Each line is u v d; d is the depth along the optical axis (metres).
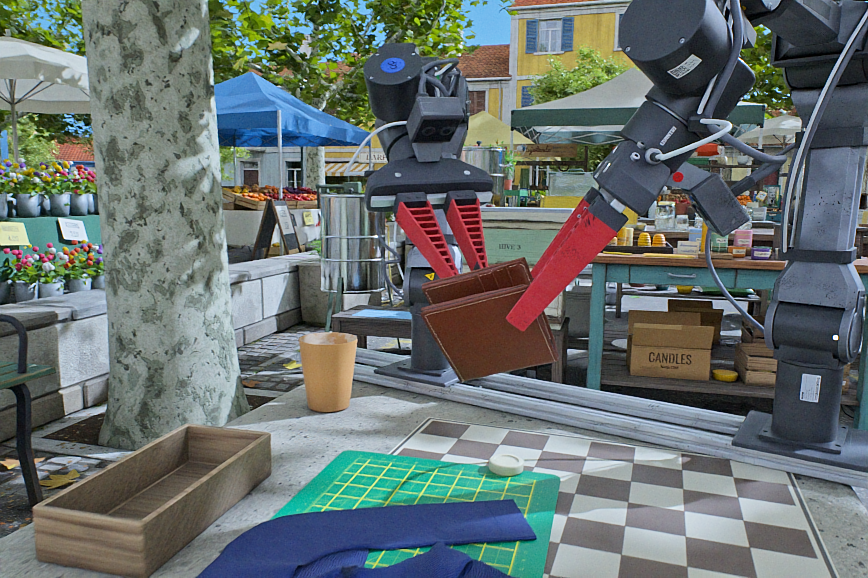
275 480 0.671
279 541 0.538
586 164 10.957
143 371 2.675
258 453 0.654
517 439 0.793
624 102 8.768
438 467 0.702
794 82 0.692
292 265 5.094
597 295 2.910
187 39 2.604
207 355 2.754
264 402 3.287
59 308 3.007
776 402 0.741
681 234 3.369
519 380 0.974
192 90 2.636
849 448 0.708
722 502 0.636
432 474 0.684
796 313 0.716
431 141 0.641
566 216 3.021
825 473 0.688
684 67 0.424
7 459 2.520
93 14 2.511
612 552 0.543
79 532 0.504
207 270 2.739
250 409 3.178
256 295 4.605
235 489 0.615
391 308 3.573
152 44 2.526
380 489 0.647
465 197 0.643
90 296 3.357
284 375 3.777
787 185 0.725
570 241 0.473
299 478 0.677
